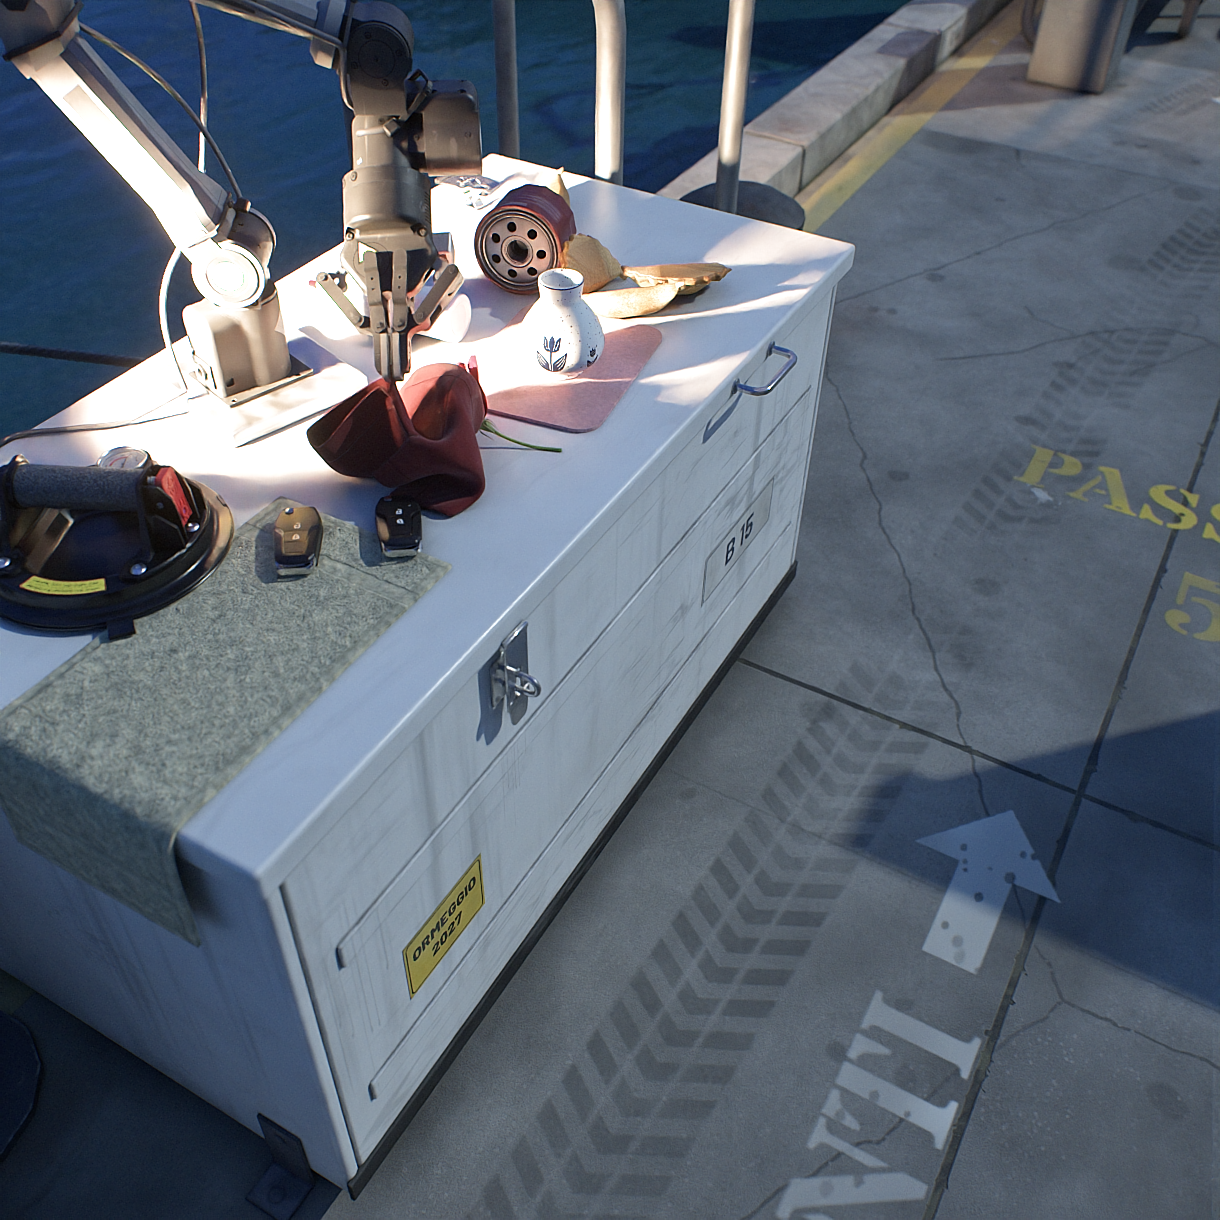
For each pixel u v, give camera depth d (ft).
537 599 3.325
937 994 4.431
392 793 3.057
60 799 2.769
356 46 3.204
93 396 3.916
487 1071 4.181
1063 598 6.068
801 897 4.730
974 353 7.828
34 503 3.188
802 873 4.814
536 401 3.918
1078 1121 4.089
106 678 2.965
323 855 2.859
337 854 2.917
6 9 3.048
